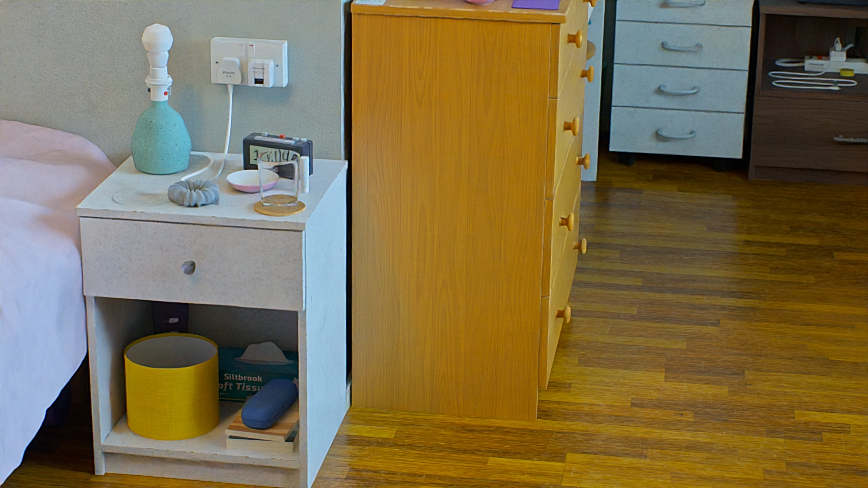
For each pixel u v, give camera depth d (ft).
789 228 16.488
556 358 13.658
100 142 12.377
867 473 11.969
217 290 11.167
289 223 10.938
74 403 12.790
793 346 13.941
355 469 11.911
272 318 12.536
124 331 12.030
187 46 12.061
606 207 16.961
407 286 12.443
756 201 17.193
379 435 12.388
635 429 12.536
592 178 17.652
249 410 11.645
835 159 17.529
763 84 17.632
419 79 11.955
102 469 11.766
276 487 11.660
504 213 12.167
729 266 15.550
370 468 11.928
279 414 11.785
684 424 12.623
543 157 12.000
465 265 12.329
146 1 12.003
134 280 11.230
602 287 15.042
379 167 12.195
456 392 12.645
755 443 12.361
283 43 11.859
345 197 12.173
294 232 10.966
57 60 12.232
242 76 11.907
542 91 11.856
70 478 11.733
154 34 11.513
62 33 12.164
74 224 11.350
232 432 11.684
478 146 12.043
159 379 11.631
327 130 12.103
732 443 12.356
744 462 12.092
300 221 10.939
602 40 17.200
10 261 10.658
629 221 16.601
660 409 12.845
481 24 11.773
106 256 11.206
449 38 11.835
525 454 12.153
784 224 16.588
